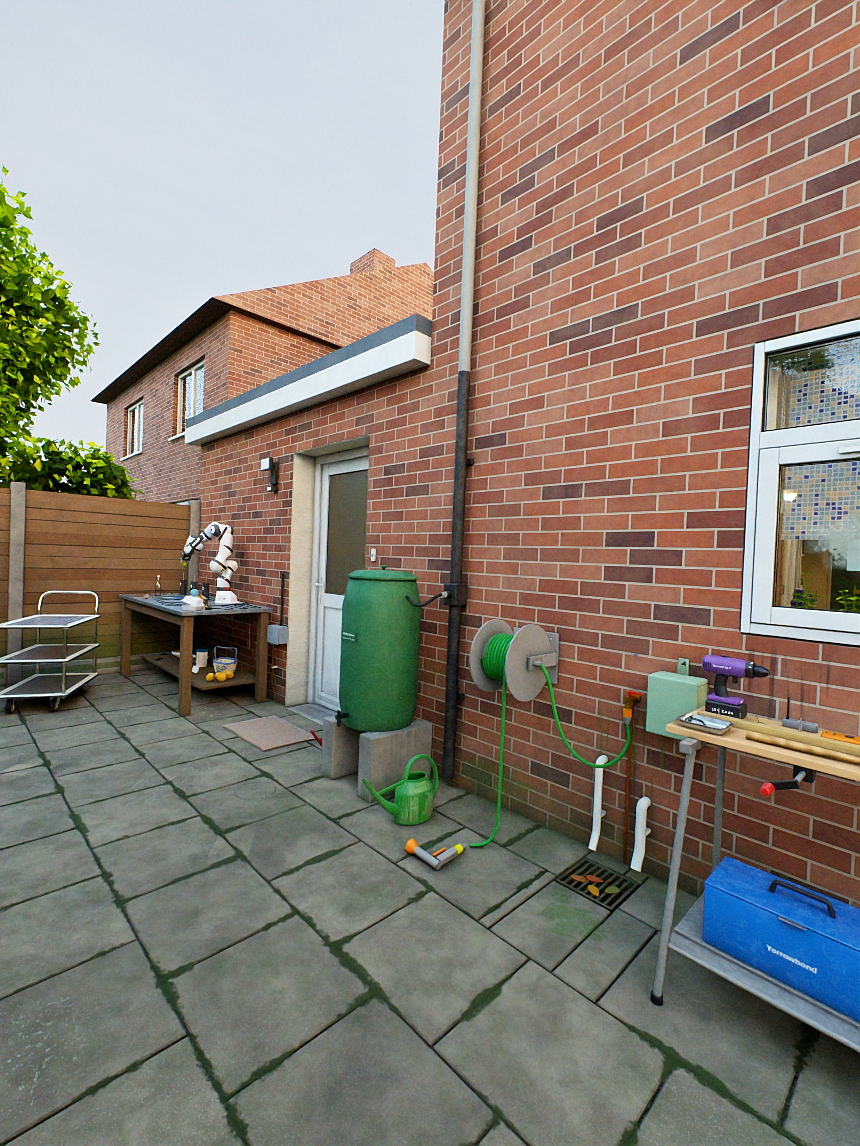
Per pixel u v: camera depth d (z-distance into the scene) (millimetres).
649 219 2161
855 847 1653
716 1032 1413
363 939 1704
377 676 2731
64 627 3833
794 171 1798
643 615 2153
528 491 2575
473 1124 1158
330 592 4264
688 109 2055
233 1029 1366
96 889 1901
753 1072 1304
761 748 1420
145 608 4621
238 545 4967
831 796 1698
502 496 2691
